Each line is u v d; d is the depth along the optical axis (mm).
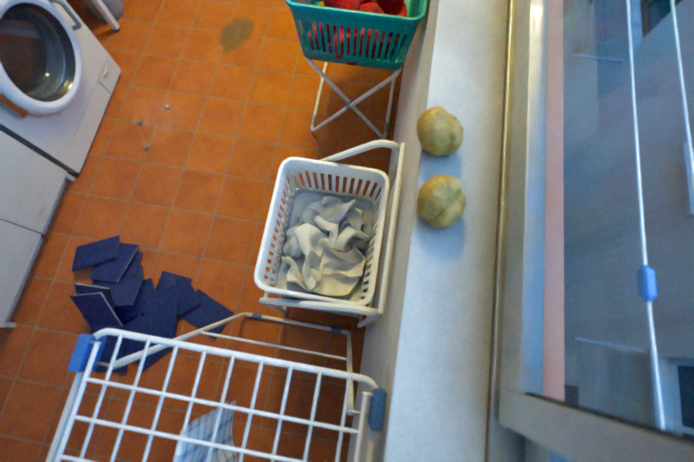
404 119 1325
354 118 1822
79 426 1441
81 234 1667
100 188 1730
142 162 1768
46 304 1578
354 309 767
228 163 1761
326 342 1520
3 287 1446
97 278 1532
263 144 1787
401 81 1881
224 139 1797
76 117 1661
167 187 1728
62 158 1622
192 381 1483
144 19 2016
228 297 1578
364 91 1867
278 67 1915
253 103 1855
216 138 1799
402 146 864
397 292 784
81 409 1458
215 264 1620
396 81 1881
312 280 1047
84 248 1627
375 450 729
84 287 1395
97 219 1686
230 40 1966
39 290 1596
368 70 1903
